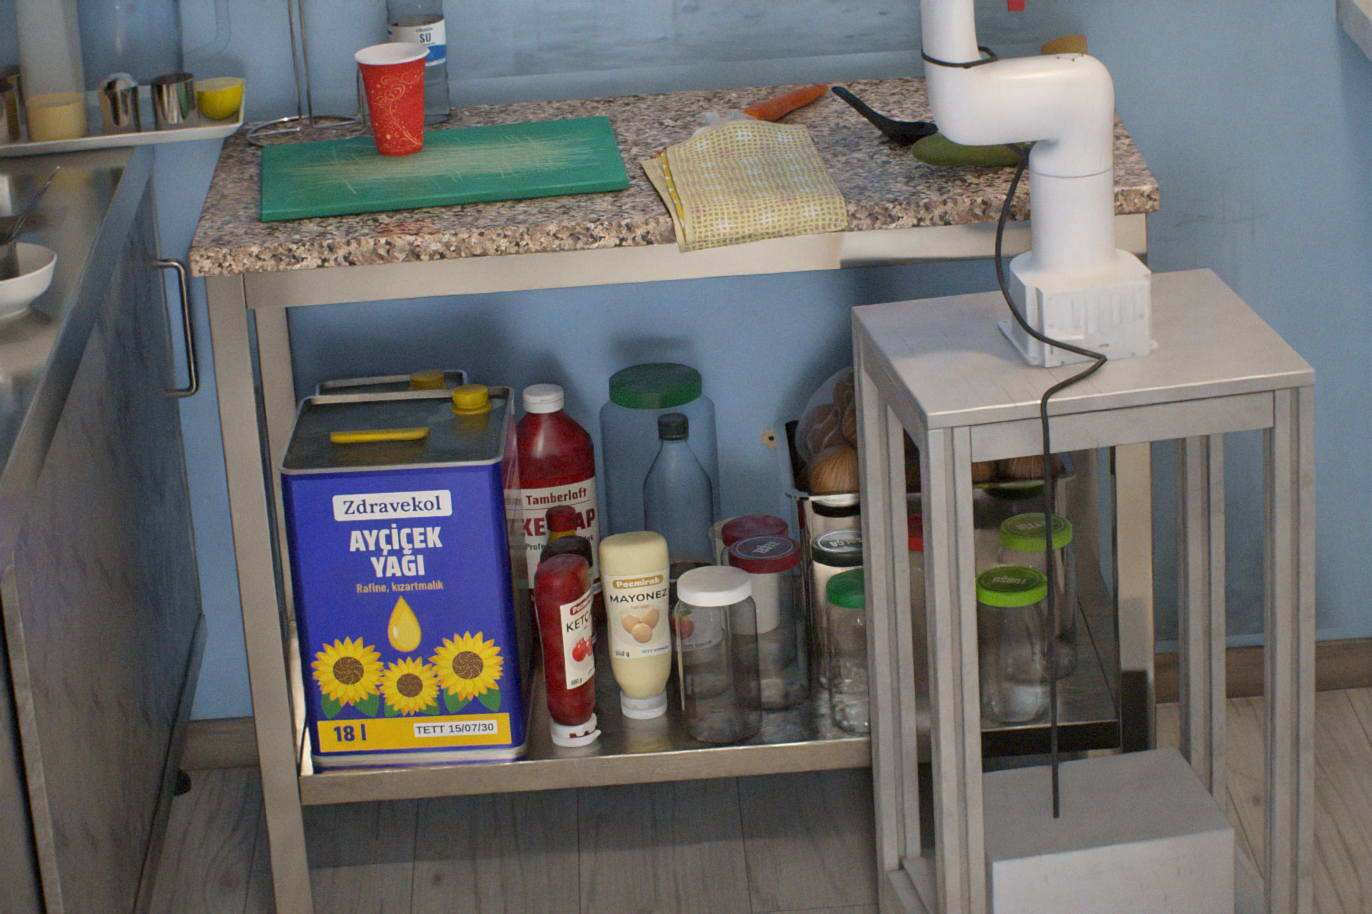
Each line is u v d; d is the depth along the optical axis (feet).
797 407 14.586
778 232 12.309
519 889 13.834
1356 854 13.661
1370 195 14.371
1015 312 11.566
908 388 11.446
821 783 14.543
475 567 12.863
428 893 13.844
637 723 13.285
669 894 13.725
